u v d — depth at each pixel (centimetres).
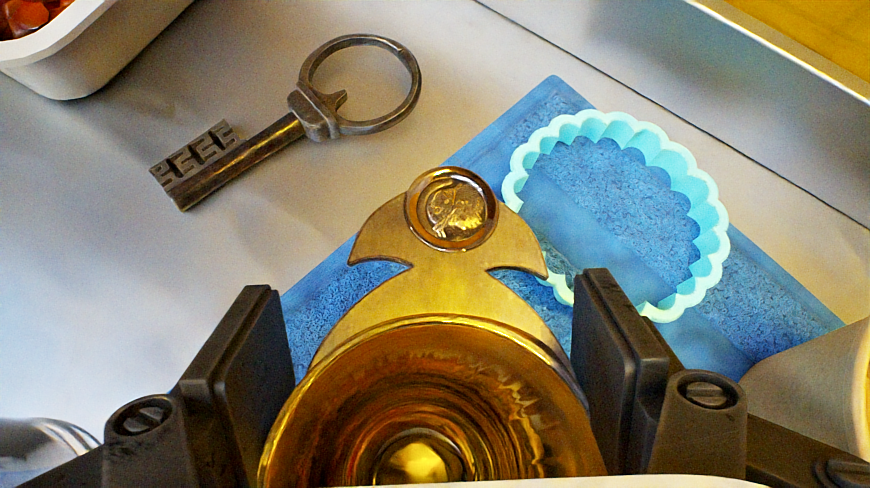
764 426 8.6
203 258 22.1
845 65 22.8
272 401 12.0
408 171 24.6
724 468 7.1
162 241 22.2
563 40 27.6
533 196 24.3
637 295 23.1
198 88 25.0
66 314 20.7
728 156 26.9
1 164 22.6
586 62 28.0
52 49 19.2
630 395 9.6
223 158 22.7
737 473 7.1
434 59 27.1
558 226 23.9
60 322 20.5
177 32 26.1
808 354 18.4
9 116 23.5
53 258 21.4
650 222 24.5
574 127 24.3
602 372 10.8
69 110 23.9
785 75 22.4
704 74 24.6
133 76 24.9
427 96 26.2
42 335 20.3
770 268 24.3
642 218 24.5
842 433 15.1
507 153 25.0
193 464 8.0
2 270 21.0
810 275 24.9
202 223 22.6
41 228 21.8
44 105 23.9
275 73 25.8
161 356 20.5
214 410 9.5
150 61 25.3
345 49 26.7
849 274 25.2
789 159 25.6
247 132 24.5
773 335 23.1
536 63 27.7
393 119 24.2
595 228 24.1
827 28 22.0
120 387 19.9
